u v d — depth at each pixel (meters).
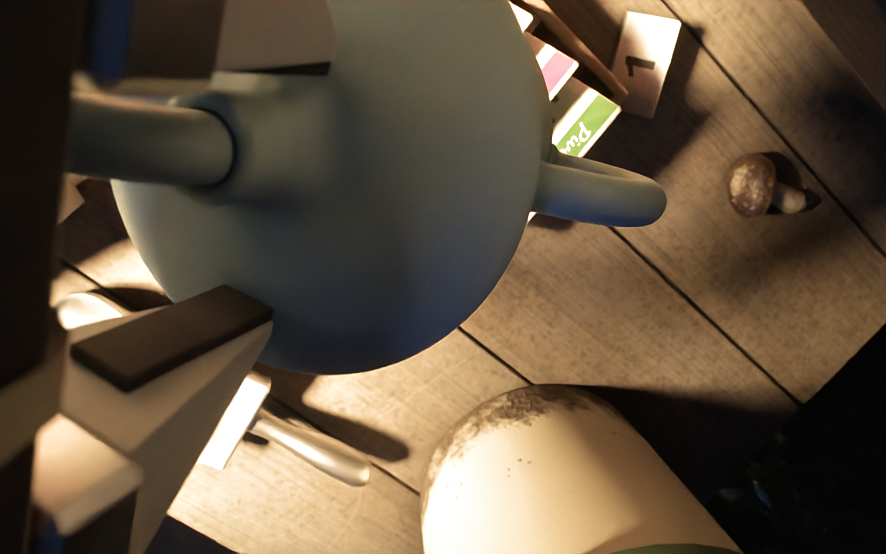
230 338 0.093
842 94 0.445
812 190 0.465
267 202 0.093
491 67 0.094
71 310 0.414
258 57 0.067
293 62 0.076
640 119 0.430
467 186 0.095
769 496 0.880
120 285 0.417
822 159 0.459
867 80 0.116
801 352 0.510
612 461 0.395
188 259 0.104
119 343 0.082
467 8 0.093
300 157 0.091
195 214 0.101
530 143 0.099
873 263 0.493
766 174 0.424
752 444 0.533
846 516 0.875
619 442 0.421
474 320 0.461
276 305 0.102
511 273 0.453
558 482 0.379
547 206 0.115
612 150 0.435
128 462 0.067
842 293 0.497
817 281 0.491
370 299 0.100
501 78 0.095
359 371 0.113
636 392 0.500
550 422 0.435
